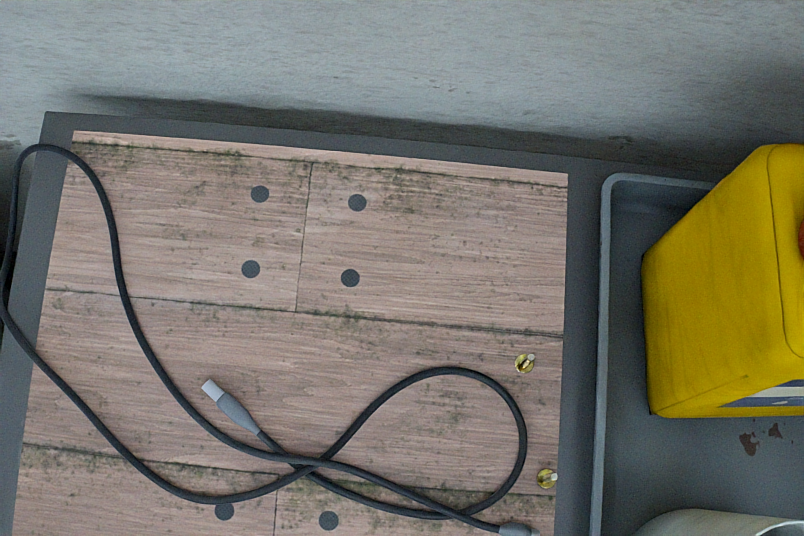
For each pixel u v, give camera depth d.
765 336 0.468
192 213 0.692
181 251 0.684
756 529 0.491
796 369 0.461
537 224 0.705
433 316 0.682
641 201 0.705
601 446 0.625
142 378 0.659
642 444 0.663
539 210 0.708
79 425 0.648
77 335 0.664
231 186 0.699
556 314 0.687
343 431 0.657
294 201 0.699
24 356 0.659
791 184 0.474
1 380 0.653
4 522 0.627
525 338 0.682
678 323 0.601
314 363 0.669
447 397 0.667
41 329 0.664
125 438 0.647
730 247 0.518
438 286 0.688
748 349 0.489
